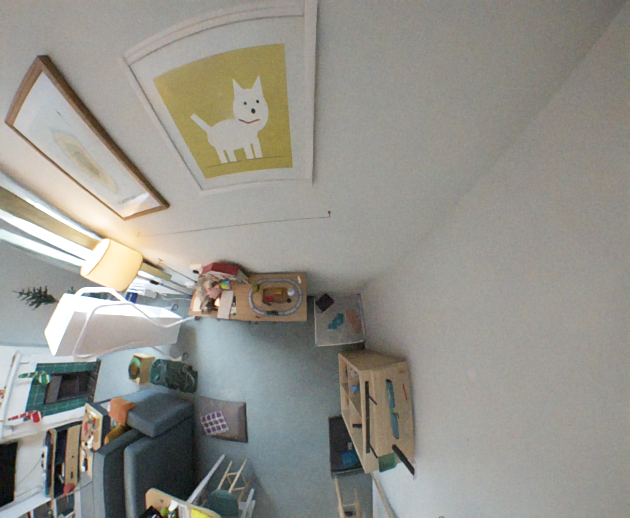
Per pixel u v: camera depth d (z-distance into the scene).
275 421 1.049
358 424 0.758
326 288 1.593
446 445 0.299
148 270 0.747
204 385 1.146
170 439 0.555
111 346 0.487
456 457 0.230
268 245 0.742
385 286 1.161
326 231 0.656
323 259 0.925
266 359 1.392
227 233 0.614
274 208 0.506
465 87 0.114
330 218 0.575
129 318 0.664
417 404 0.574
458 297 0.462
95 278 0.308
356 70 0.142
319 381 1.302
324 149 0.311
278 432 0.987
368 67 0.134
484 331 0.323
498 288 0.290
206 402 1.015
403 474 0.431
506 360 0.221
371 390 0.653
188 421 0.823
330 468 0.779
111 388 0.774
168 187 0.328
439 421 0.392
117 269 0.397
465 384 0.342
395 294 1.001
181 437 0.662
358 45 0.102
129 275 0.462
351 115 0.228
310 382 1.294
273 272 1.097
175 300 1.618
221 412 0.979
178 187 0.340
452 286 0.499
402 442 0.450
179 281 1.258
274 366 1.360
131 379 0.858
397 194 0.444
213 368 1.264
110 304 0.507
